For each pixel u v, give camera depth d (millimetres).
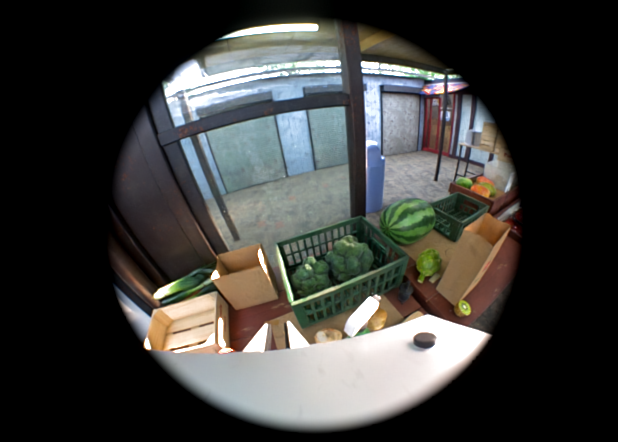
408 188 3234
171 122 443
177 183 539
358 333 355
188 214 595
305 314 493
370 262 613
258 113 523
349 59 495
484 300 446
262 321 579
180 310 571
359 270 600
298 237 701
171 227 619
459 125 4123
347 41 456
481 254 355
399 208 657
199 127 479
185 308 575
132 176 471
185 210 584
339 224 739
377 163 2240
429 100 4871
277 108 533
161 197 551
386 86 4128
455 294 460
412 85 4480
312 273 591
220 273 578
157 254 647
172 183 521
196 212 622
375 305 332
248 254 656
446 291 496
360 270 612
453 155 4711
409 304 551
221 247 735
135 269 546
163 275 690
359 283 494
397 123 5026
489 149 2184
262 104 511
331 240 770
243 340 521
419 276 568
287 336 78
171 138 461
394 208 672
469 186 876
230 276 531
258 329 554
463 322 414
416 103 4827
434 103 4631
